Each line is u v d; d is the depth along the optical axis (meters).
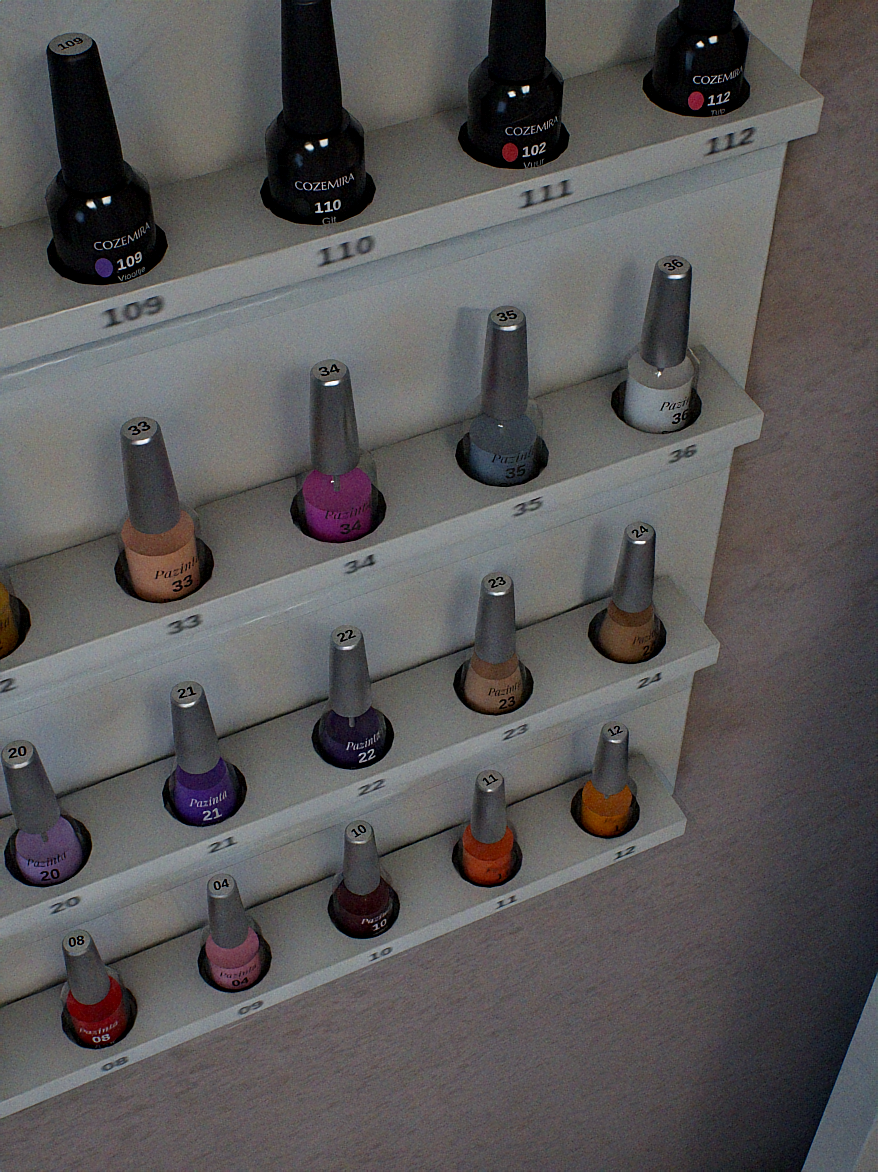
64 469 0.596
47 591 0.603
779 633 0.911
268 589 0.608
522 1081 1.177
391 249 0.524
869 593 0.923
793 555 0.864
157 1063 0.938
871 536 0.884
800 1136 1.539
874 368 0.784
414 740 0.733
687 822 1.016
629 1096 1.285
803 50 0.613
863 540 0.883
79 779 0.718
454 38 0.543
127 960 0.819
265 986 0.810
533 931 1.027
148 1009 0.802
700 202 0.643
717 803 1.016
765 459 0.796
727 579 0.852
